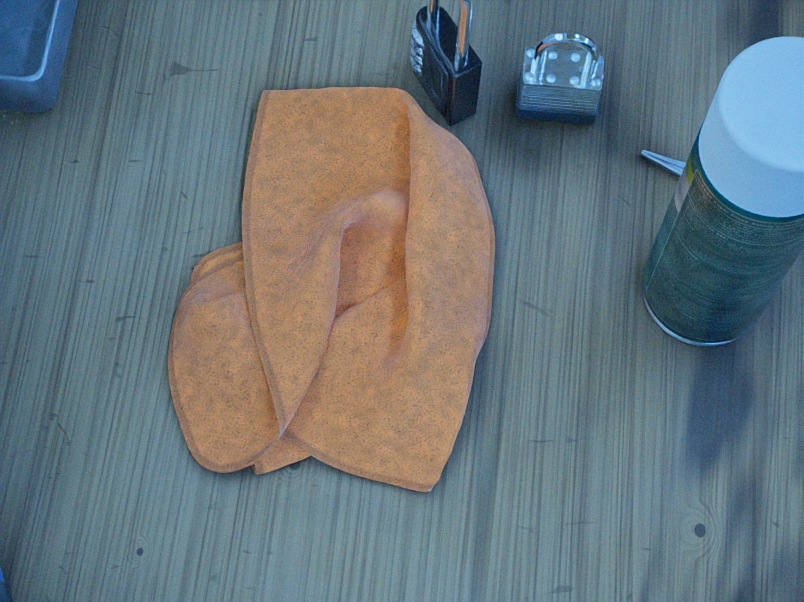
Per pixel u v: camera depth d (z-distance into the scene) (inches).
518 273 30.70
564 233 31.05
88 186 31.32
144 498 28.82
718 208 25.24
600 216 31.21
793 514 28.86
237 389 29.12
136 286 30.48
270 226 30.74
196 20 32.88
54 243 30.82
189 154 31.63
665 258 28.20
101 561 28.35
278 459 28.91
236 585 28.21
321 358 29.20
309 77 32.37
